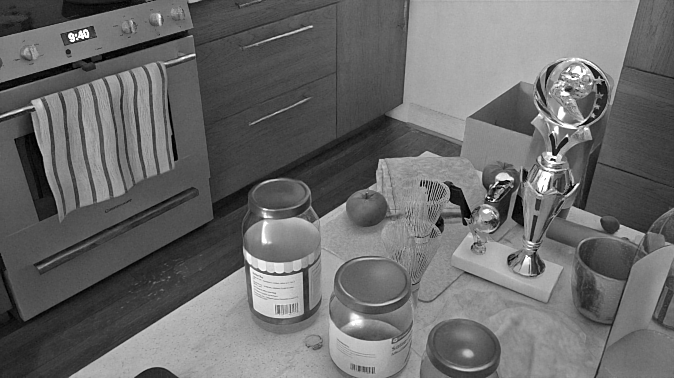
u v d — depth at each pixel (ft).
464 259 2.577
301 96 8.475
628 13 7.617
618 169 6.381
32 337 6.369
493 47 9.021
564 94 2.114
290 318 2.259
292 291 2.194
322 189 8.837
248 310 2.420
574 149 2.607
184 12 6.339
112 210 6.592
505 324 2.194
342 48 8.781
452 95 9.839
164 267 7.338
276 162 8.568
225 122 7.569
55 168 5.642
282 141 8.507
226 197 8.451
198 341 2.279
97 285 7.059
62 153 5.656
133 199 6.752
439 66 9.781
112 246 6.811
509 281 2.503
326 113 9.032
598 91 2.059
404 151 9.815
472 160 7.870
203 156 7.310
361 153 9.752
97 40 5.795
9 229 5.780
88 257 6.620
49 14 5.728
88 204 6.079
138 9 6.048
